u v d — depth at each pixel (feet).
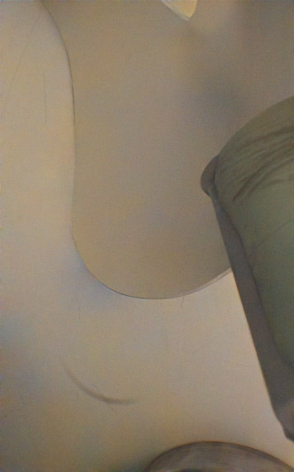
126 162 0.753
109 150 0.770
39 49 0.794
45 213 0.846
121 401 0.876
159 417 0.862
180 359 0.831
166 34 0.646
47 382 0.910
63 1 0.725
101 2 0.680
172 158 0.696
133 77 0.720
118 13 0.677
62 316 0.875
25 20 0.791
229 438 0.835
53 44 0.787
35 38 0.792
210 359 0.817
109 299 0.845
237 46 0.556
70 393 0.901
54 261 0.859
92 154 0.788
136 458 0.890
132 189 0.748
